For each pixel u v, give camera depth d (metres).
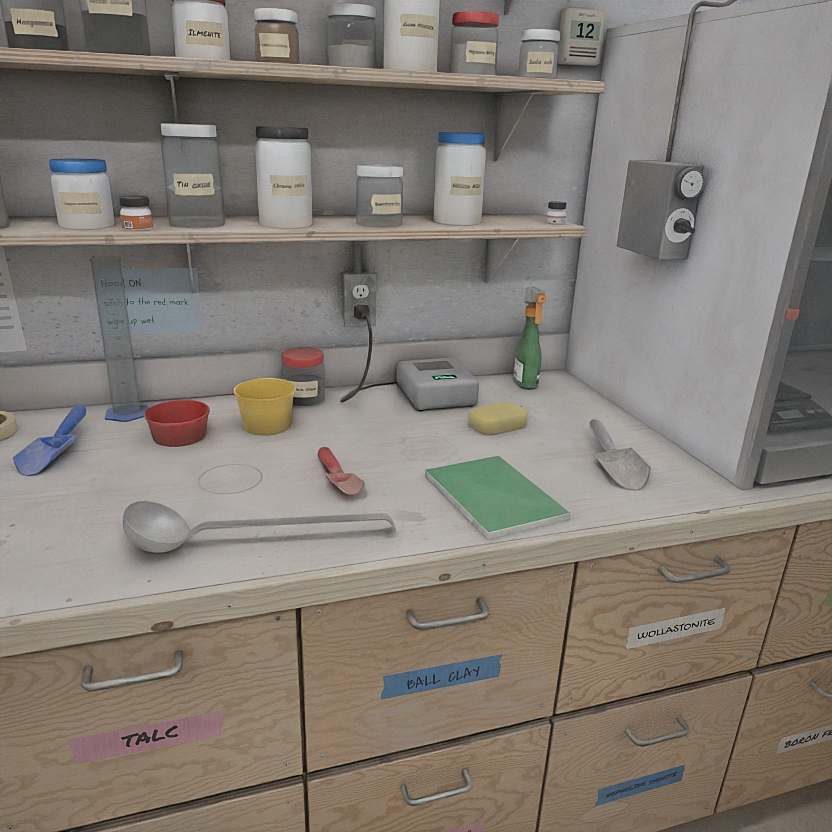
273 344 1.483
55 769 0.930
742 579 1.202
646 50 1.298
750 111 1.073
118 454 1.205
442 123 1.410
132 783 0.978
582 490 1.141
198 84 1.256
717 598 1.202
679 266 1.262
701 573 1.113
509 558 0.988
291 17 1.128
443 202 1.329
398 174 1.256
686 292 1.250
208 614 0.875
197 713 0.964
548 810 1.294
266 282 1.428
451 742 1.160
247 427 1.298
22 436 1.258
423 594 1.003
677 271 1.269
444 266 1.530
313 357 1.398
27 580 0.877
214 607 0.873
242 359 1.453
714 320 1.188
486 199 1.499
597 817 1.350
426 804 1.184
